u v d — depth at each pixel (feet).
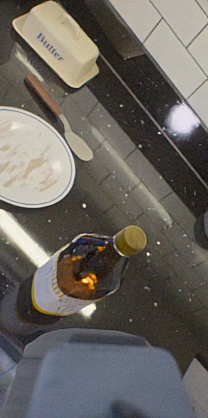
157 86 2.971
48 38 2.576
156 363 0.355
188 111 2.969
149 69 2.920
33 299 1.951
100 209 2.558
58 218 2.349
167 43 2.768
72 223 2.396
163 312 2.592
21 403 0.644
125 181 2.771
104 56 3.041
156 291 2.615
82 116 2.728
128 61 2.965
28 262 2.146
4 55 2.501
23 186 2.259
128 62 2.970
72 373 0.319
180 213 3.003
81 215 2.454
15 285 2.062
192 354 2.623
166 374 0.338
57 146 2.463
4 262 2.067
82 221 2.444
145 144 3.021
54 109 2.528
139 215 2.745
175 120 3.072
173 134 3.158
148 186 2.892
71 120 2.657
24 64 2.574
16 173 2.259
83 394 0.292
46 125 2.456
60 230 2.330
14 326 1.991
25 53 2.608
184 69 2.821
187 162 3.249
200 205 3.176
